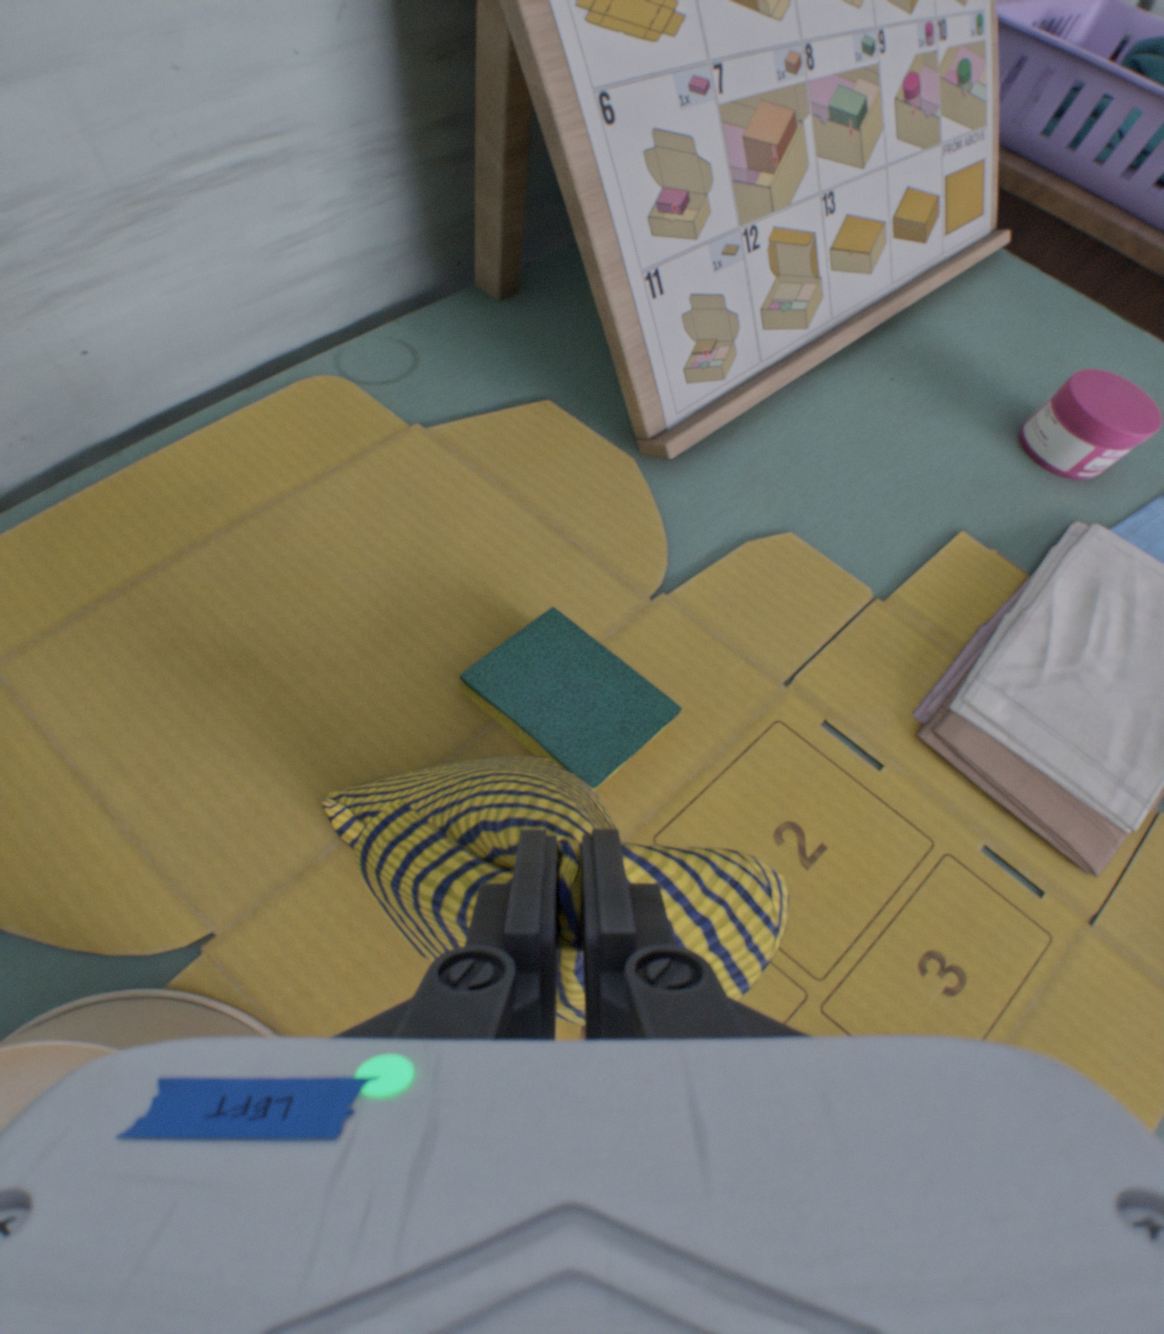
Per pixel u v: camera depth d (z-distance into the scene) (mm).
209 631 316
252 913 263
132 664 305
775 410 426
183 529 340
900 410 439
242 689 305
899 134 406
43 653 303
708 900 157
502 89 319
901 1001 271
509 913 103
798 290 405
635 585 352
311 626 323
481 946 98
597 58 262
